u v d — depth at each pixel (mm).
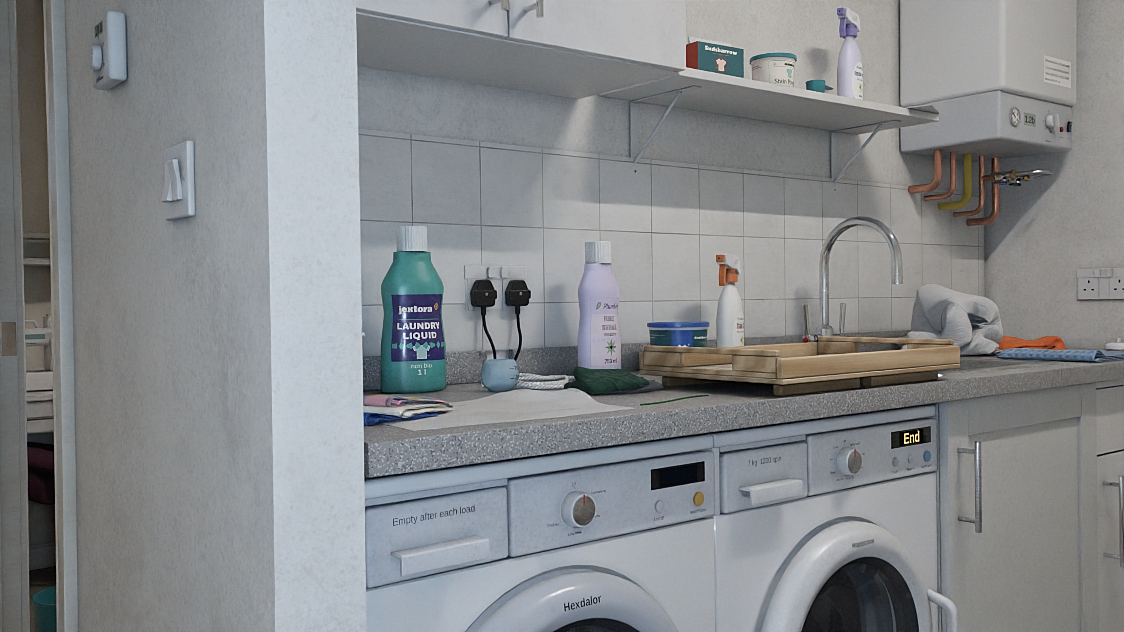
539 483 1313
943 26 2699
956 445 1902
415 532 1198
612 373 1677
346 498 1064
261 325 1030
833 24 2631
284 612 1022
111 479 1468
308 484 1037
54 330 1640
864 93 2716
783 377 1542
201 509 1178
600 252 1975
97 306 1509
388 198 1816
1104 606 2286
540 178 2029
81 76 1549
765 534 1598
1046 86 2711
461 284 1913
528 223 2011
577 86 1973
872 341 1982
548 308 2043
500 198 1968
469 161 1923
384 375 1705
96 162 1496
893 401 1730
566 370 2059
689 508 1486
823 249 2439
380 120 1813
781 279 2496
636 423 1360
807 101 2222
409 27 1537
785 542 1628
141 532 1360
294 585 1029
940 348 1812
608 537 1403
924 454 1864
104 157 1462
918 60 2757
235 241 1080
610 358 1978
